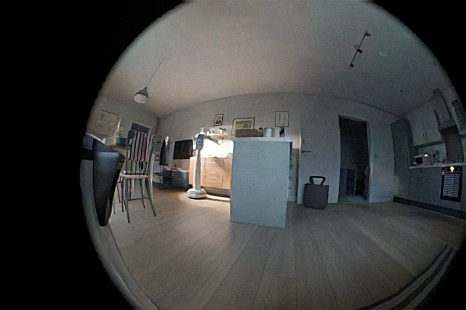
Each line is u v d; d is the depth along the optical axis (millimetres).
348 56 1115
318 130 2292
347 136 4260
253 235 969
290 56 1416
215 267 493
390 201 2290
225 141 2698
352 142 4240
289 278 487
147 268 227
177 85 1723
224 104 2717
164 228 696
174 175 2403
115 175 98
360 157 4207
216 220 1172
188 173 2441
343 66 1395
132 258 195
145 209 864
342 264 559
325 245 823
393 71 910
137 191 1371
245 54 1349
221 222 1145
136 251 269
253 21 651
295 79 2057
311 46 1119
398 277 256
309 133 2258
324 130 2317
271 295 363
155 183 2674
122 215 463
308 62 1511
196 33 583
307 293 371
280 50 1286
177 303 157
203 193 2013
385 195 2326
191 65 1285
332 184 2358
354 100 2364
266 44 1150
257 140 1196
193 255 533
